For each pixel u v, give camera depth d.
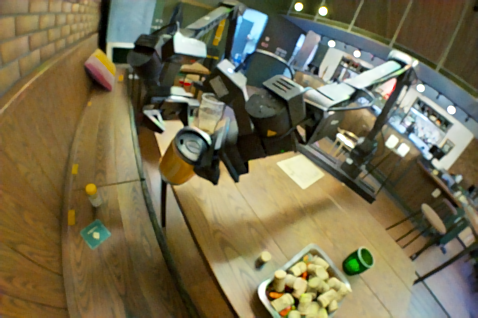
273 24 3.826
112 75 1.408
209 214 0.411
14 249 0.177
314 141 0.271
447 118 2.682
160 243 0.573
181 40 0.234
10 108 0.222
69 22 0.613
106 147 0.810
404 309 0.306
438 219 0.912
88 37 1.058
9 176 0.219
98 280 0.380
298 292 0.278
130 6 1.573
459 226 1.616
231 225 0.408
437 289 1.168
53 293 0.246
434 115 3.194
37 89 0.371
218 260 0.329
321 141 3.339
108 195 0.622
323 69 5.819
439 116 3.079
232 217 0.427
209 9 2.869
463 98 1.464
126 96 1.299
